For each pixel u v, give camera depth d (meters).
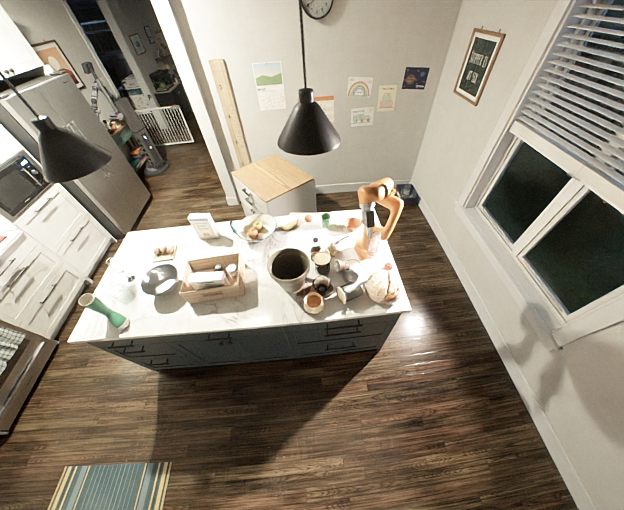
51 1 2.856
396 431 1.732
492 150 1.918
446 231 2.788
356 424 1.772
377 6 2.004
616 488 1.205
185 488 1.538
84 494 1.506
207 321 1.374
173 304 1.449
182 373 2.031
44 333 2.090
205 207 3.501
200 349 1.662
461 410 1.799
